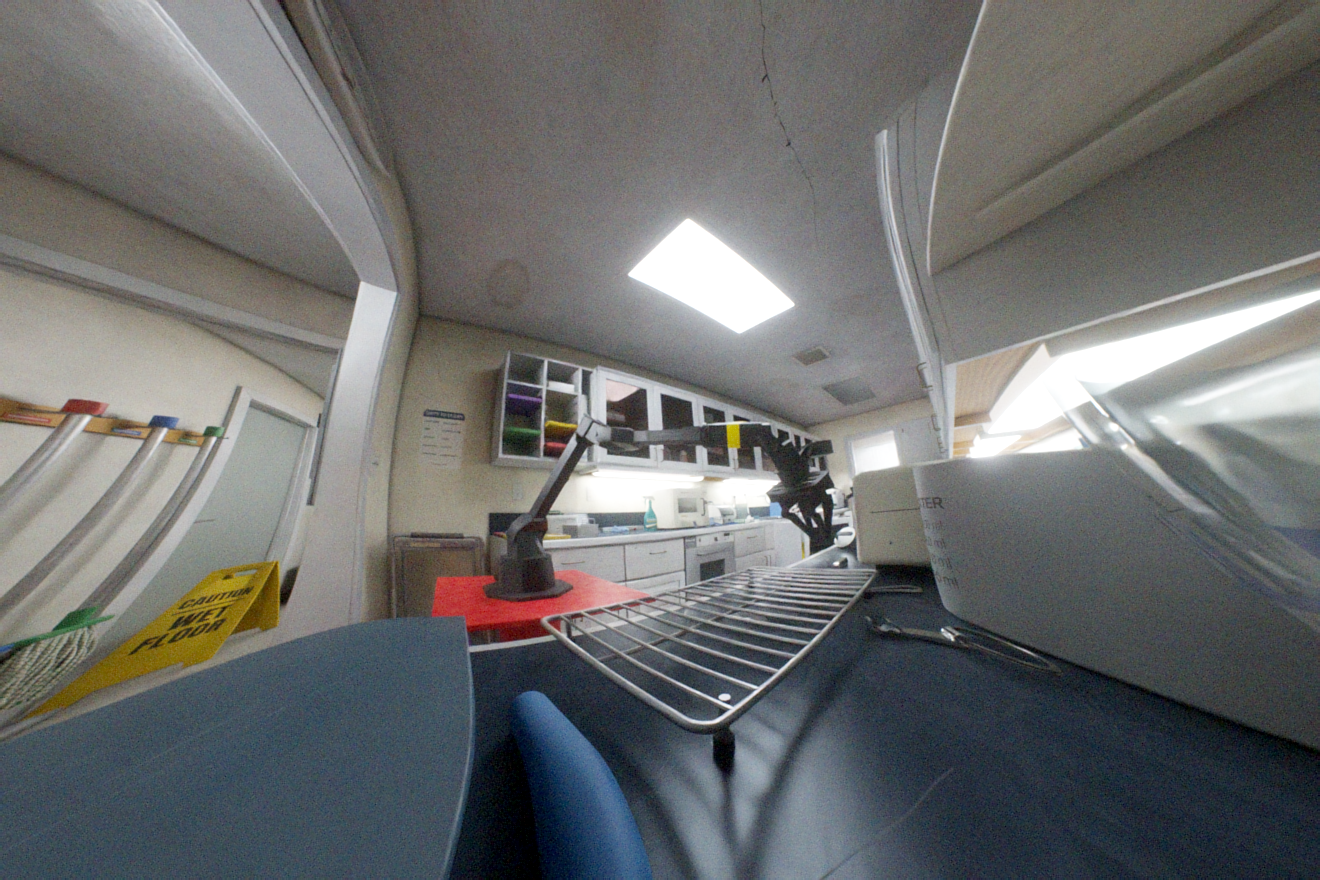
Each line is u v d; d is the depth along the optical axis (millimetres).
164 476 1788
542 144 916
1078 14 368
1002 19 350
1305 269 512
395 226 977
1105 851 104
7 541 1540
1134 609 173
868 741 114
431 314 1822
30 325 1524
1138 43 402
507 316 2017
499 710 142
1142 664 175
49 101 1086
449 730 68
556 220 1249
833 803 94
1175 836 115
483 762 109
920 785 103
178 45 911
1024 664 169
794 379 3237
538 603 549
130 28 917
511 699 155
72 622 1654
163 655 1807
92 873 64
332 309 1489
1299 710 165
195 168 1119
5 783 92
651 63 786
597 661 166
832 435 4790
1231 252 460
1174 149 499
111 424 1632
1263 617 167
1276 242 452
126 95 1020
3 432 1490
